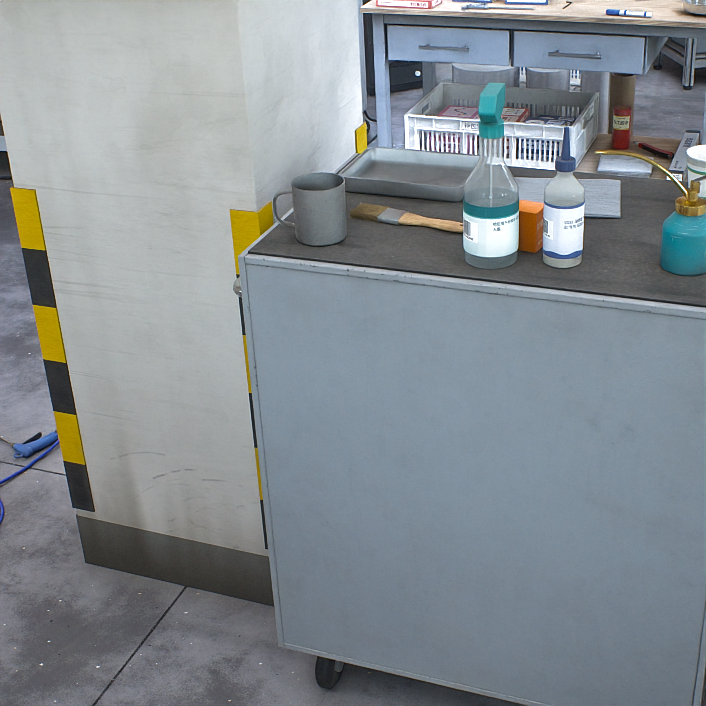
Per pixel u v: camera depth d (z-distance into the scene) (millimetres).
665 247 1645
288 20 2026
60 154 2110
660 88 5541
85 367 2326
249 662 2299
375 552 1963
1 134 4762
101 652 2342
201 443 2306
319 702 2197
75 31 1980
